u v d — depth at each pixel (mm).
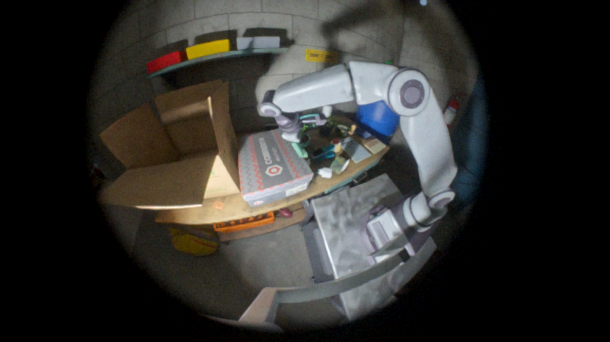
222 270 469
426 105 85
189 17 347
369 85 123
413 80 80
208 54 405
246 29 515
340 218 378
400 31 826
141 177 167
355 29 700
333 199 462
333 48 748
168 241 510
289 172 390
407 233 136
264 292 62
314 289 70
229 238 634
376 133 879
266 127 692
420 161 115
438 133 83
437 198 94
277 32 581
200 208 343
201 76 557
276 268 554
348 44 762
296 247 721
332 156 619
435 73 643
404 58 993
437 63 575
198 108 519
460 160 438
